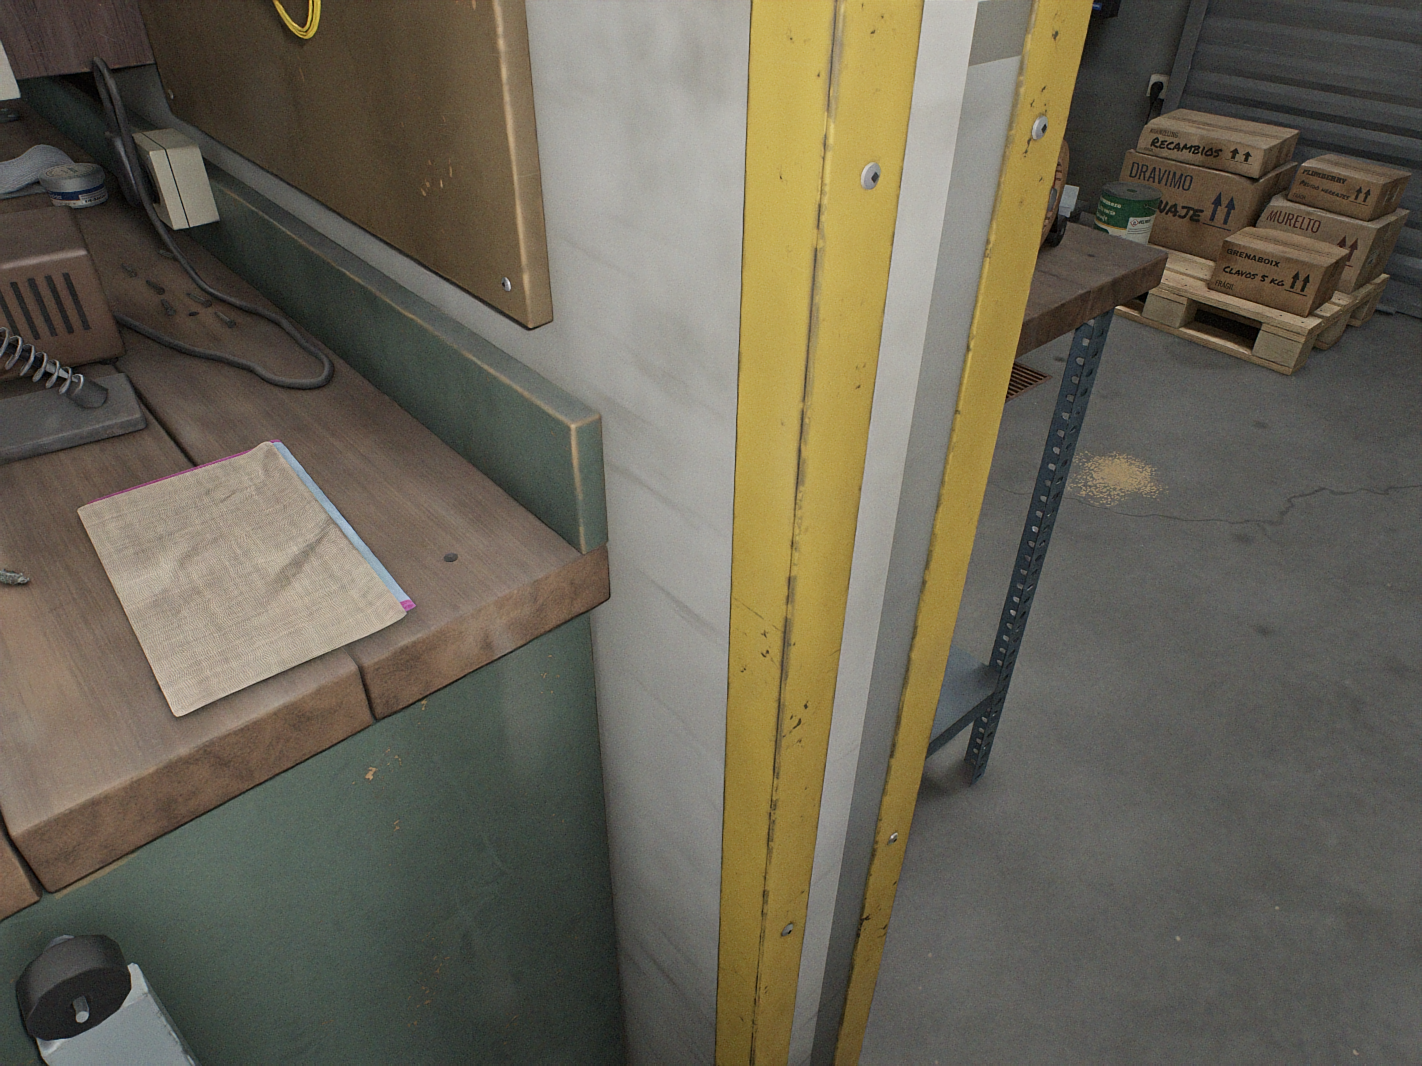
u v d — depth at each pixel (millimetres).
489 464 626
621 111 415
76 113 1177
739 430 436
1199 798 1538
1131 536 2099
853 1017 862
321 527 578
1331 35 2964
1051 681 1743
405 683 524
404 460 655
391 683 517
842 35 313
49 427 660
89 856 442
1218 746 1625
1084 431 2458
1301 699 1715
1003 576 1983
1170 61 3385
